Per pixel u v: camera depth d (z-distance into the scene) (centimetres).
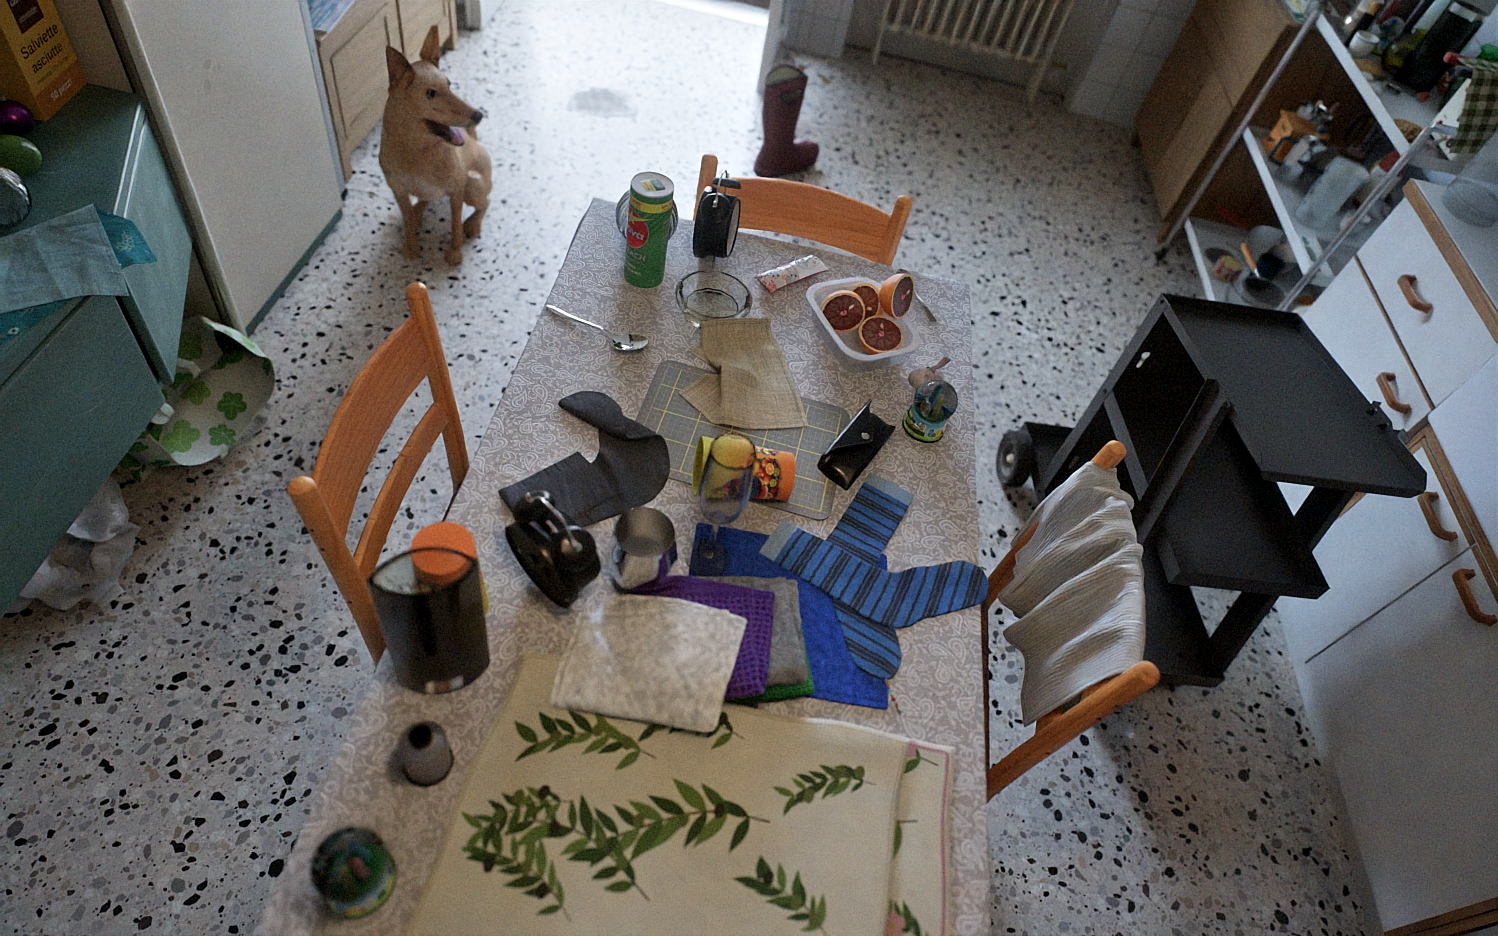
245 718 166.1
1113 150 363.5
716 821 91.8
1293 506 216.1
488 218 271.1
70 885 144.9
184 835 152.1
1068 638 123.9
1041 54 377.0
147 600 177.5
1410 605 174.6
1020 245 308.4
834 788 96.0
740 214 165.0
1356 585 189.9
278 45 209.5
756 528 117.5
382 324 235.9
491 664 99.6
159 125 175.0
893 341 140.0
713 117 329.7
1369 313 204.6
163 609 176.9
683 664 97.3
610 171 297.1
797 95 295.3
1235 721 200.0
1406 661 172.6
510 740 93.8
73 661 167.7
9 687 162.9
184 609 177.6
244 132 203.8
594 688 96.4
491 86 318.7
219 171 197.8
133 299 151.8
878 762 98.2
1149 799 184.7
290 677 172.3
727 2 393.4
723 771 95.3
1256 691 206.1
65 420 139.8
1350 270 214.5
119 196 150.8
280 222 227.0
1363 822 174.2
